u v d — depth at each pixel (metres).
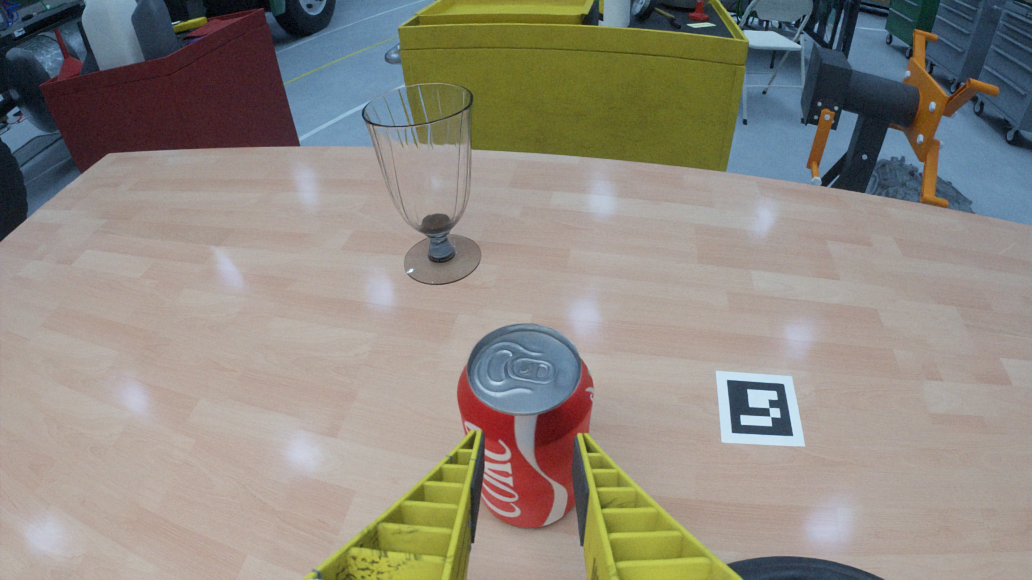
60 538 0.256
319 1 4.688
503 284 0.436
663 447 0.315
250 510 0.286
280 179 0.598
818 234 0.474
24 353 0.388
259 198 0.568
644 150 1.009
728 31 0.924
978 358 0.341
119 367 0.375
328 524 0.282
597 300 0.417
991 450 0.278
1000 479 0.260
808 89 1.073
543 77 0.945
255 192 0.579
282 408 0.347
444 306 0.419
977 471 0.268
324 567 0.098
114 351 0.390
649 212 0.507
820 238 0.469
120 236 0.533
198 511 0.283
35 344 0.397
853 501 0.270
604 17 0.877
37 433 0.319
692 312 0.402
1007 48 2.563
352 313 0.417
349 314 0.416
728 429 0.321
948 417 0.304
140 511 0.279
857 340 0.368
